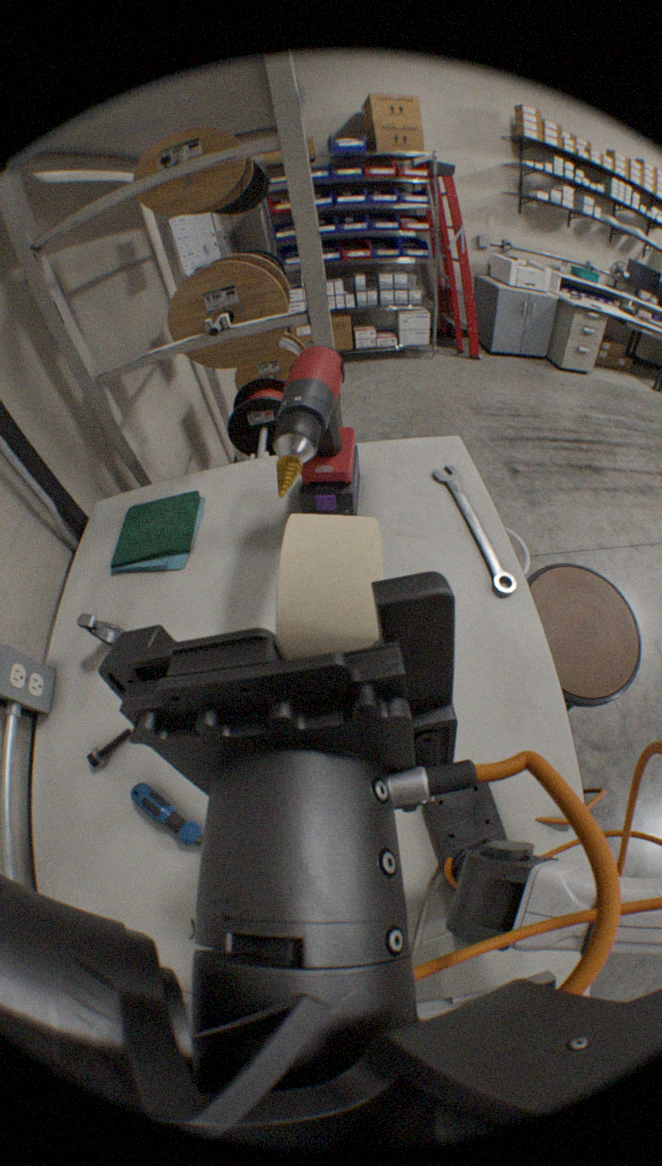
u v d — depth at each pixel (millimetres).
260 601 469
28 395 426
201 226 1108
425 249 1705
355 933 52
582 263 1804
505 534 487
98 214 399
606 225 1311
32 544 487
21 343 364
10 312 301
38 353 421
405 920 64
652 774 966
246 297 538
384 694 84
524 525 1599
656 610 1302
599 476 1745
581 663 633
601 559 1468
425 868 297
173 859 313
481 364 2478
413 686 111
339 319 2175
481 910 170
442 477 542
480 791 322
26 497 465
